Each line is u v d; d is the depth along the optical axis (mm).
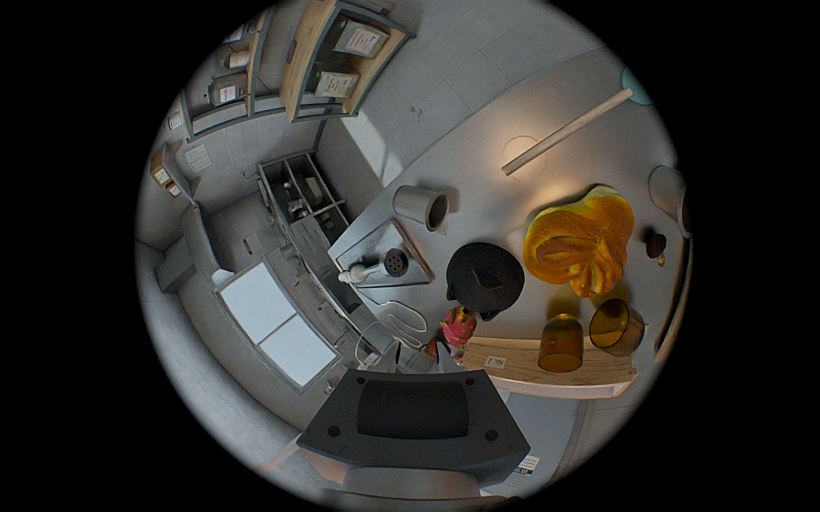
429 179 241
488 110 141
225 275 1112
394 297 538
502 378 260
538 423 512
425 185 251
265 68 438
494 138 157
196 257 779
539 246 152
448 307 384
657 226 56
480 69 559
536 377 212
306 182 1865
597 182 104
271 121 943
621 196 81
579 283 131
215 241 1162
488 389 70
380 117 1104
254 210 1600
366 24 407
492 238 229
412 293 451
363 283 645
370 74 813
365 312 1762
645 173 53
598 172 99
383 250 418
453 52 554
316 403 1401
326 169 1953
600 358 141
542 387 223
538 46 292
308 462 548
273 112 702
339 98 1081
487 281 203
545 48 278
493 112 140
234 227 1380
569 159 116
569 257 126
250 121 757
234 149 844
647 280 78
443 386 63
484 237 236
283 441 630
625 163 69
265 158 1299
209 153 614
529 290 227
